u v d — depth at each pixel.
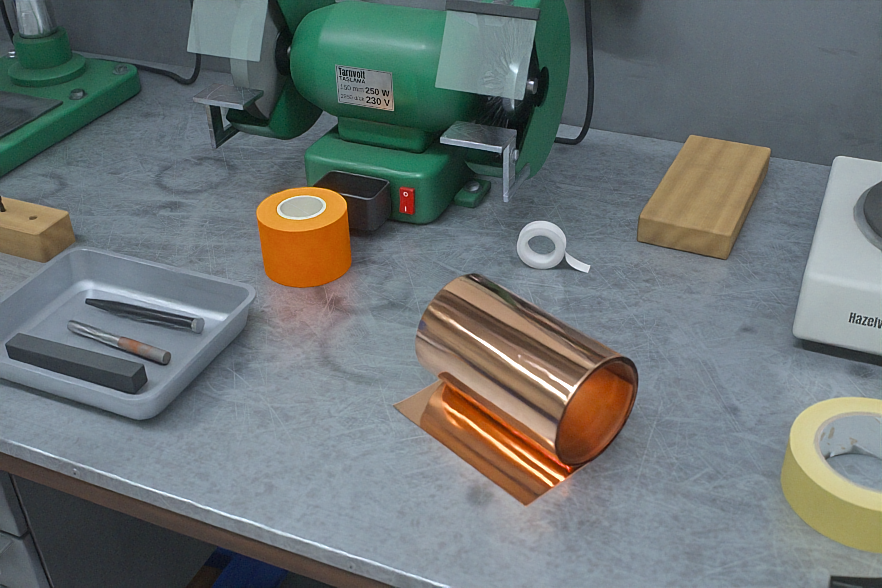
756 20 1.085
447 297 0.783
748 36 1.098
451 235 1.026
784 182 1.100
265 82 1.065
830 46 1.068
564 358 0.712
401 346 0.875
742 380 0.825
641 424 0.784
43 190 1.131
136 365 0.827
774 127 1.139
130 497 0.759
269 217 0.942
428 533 0.698
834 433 0.735
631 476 0.738
